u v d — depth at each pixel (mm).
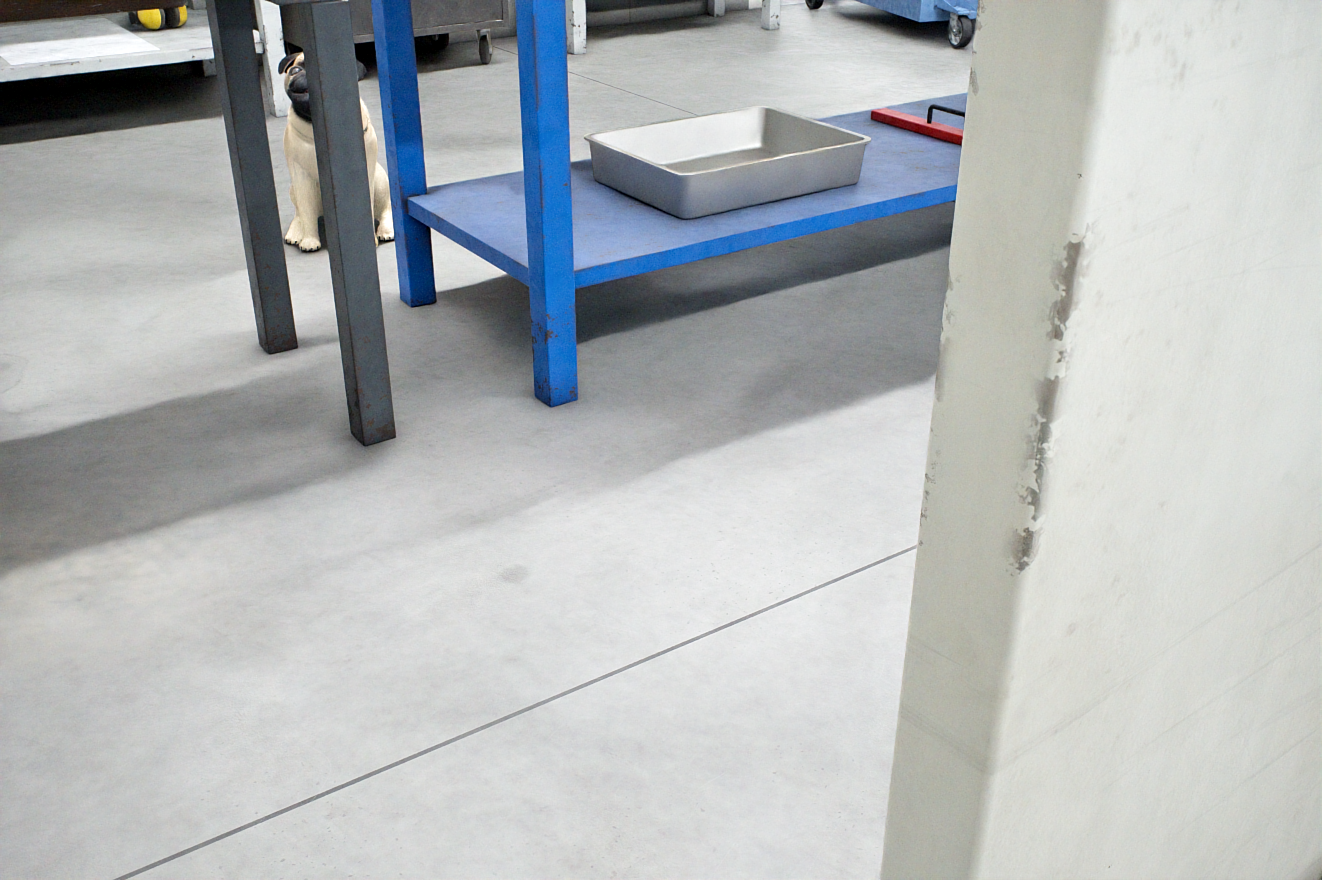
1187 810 585
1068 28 355
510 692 1329
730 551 1571
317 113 1608
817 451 1802
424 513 1649
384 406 1802
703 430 1858
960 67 4147
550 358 1885
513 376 2022
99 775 1218
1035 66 368
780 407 1926
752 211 2126
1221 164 399
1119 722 510
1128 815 550
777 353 2105
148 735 1268
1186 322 423
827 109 3626
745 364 2066
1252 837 648
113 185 2942
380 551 1568
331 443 1819
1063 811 513
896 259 2513
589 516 1643
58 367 2047
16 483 1714
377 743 1259
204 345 2127
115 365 2055
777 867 1118
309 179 2502
